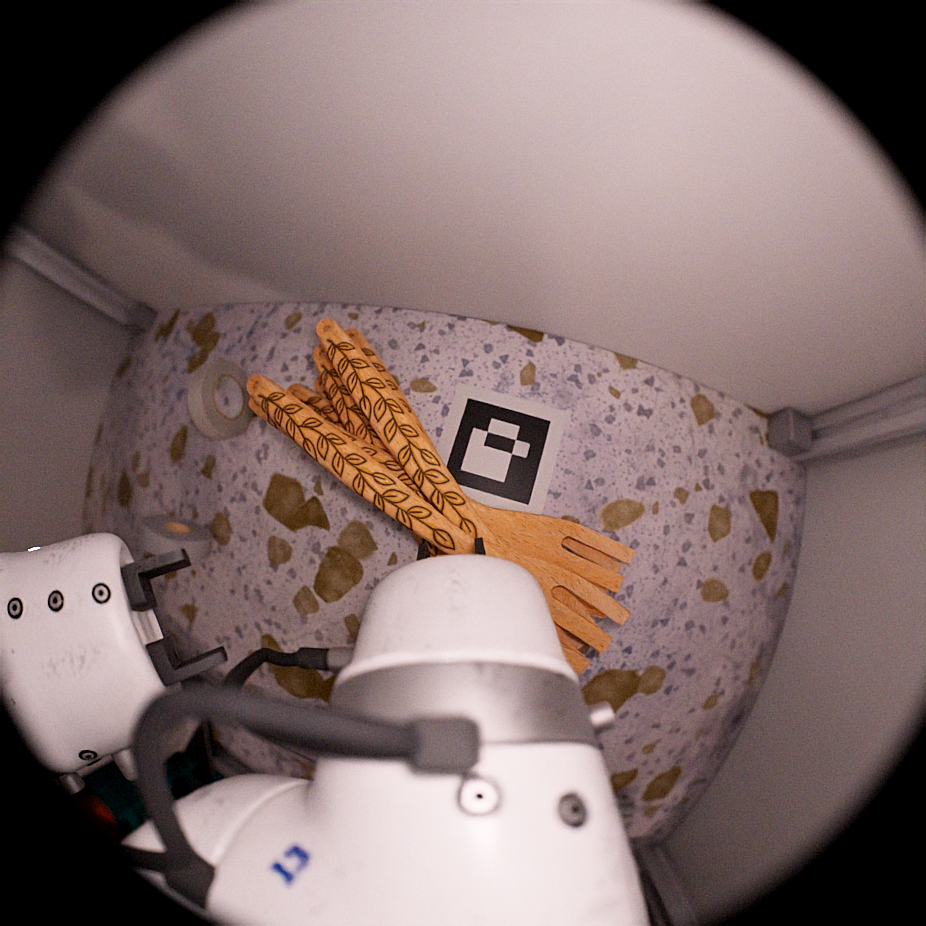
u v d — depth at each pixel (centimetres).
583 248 14.5
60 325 15.4
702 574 21.0
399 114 7.9
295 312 26.8
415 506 16.9
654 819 16.2
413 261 19.2
